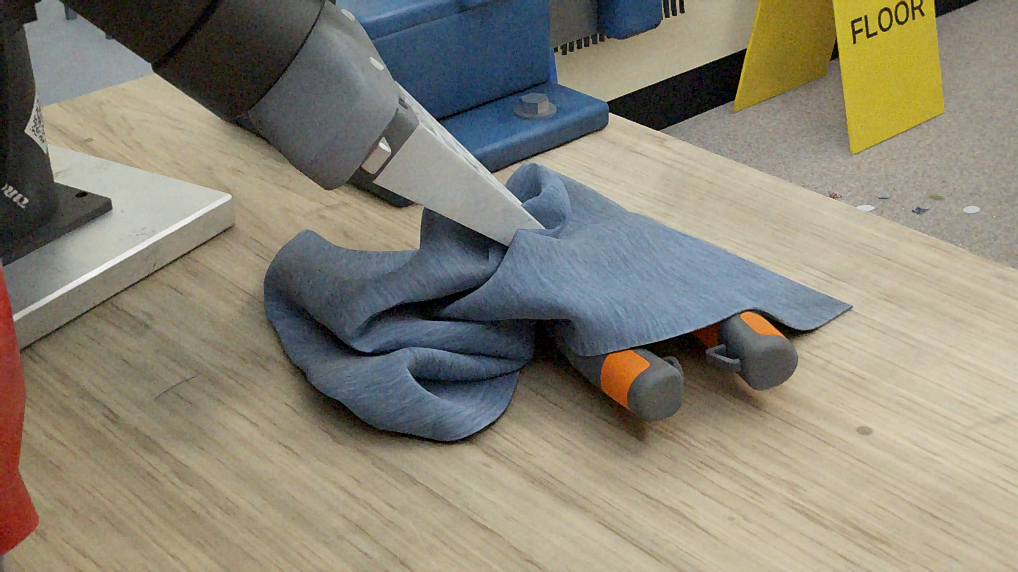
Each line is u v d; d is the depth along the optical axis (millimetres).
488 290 551
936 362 568
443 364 547
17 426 343
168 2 491
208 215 669
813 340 585
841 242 653
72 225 653
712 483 509
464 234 582
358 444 536
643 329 530
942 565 469
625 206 690
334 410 555
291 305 609
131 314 621
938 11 3503
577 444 531
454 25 729
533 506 502
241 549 488
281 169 738
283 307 610
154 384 575
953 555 473
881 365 568
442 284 561
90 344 602
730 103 3119
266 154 754
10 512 350
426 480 516
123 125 792
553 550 482
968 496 498
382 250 662
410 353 537
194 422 552
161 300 630
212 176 734
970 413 539
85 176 701
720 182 708
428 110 736
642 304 538
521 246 553
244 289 636
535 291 538
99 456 536
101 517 505
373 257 652
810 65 3167
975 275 624
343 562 481
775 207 683
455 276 562
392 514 501
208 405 561
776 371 531
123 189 688
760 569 471
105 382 577
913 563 470
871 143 2905
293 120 497
